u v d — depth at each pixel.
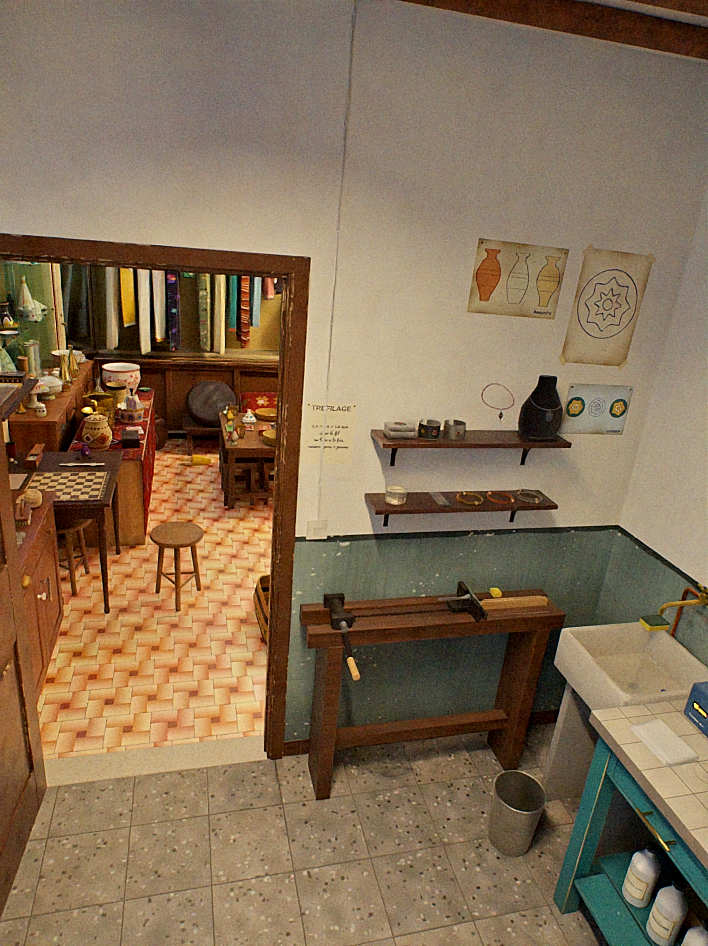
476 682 3.005
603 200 2.272
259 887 2.316
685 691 2.210
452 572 2.729
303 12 1.843
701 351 2.383
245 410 6.367
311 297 2.152
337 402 2.315
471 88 2.028
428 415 2.423
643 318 2.491
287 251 2.078
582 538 2.833
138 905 2.220
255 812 2.606
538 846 2.571
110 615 3.771
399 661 2.843
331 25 1.872
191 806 2.607
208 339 6.308
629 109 2.174
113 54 1.772
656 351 2.562
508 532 2.721
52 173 1.842
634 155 2.238
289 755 2.890
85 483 3.690
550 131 2.138
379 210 2.100
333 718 2.533
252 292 6.440
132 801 2.608
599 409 2.598
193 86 1.845
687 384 2.452
